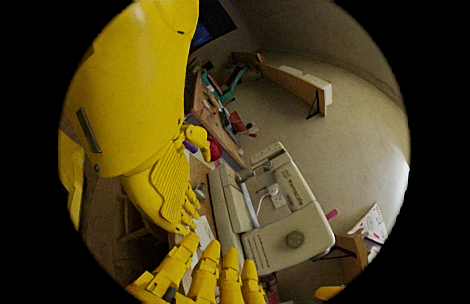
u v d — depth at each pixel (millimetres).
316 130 778
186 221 148
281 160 381
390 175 287
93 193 378
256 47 2939
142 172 64
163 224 87
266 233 266
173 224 99
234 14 2068
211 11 3355
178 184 111
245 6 1634
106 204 444
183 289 109
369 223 257
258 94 1400
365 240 149
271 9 1208
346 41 605
